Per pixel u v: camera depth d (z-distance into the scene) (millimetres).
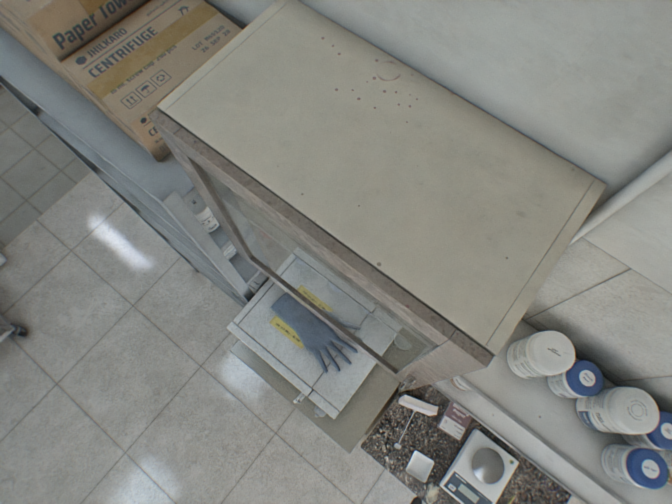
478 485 1610
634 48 449
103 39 860
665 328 772
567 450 1013
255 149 624
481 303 545
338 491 2356
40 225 2910
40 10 765
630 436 991
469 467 1631
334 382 1419
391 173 611
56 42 819
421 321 547
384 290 552
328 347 1459
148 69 834
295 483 2369
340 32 703
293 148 625
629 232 651
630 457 914
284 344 1462
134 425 2471
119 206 2961
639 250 666
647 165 544
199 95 658
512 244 573
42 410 2498
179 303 2723
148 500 2338
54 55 831
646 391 995
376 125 639
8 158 3094
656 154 525
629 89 485
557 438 1022
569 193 600
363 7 648
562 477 1295
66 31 821
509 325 535
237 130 636
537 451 1320
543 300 978
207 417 2487
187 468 2394
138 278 2780
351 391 1409
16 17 798
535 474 1673
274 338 1469
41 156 3100
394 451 1700
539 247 572
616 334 891
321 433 2458
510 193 600
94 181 3029
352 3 656
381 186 603
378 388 1689
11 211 2946
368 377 1703
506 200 596
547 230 580
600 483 982
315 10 723
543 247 572
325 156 620
